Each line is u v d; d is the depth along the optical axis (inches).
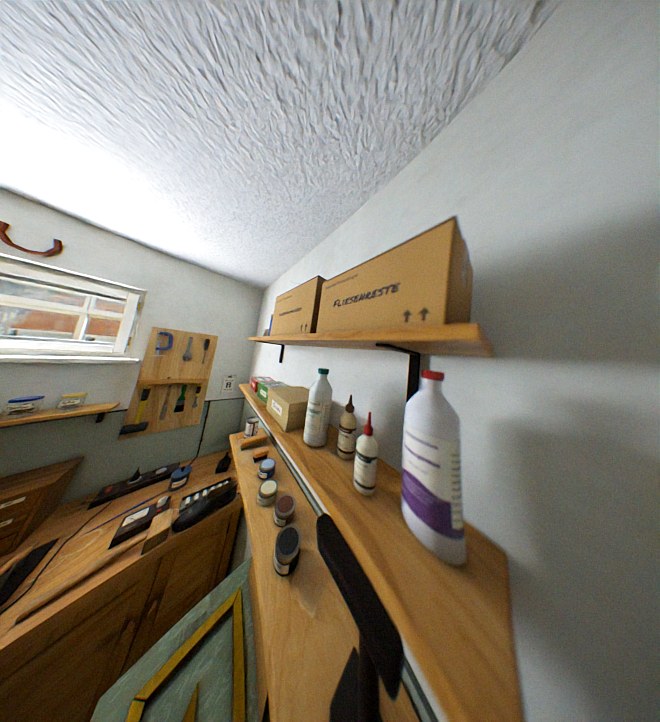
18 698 28.90
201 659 26.01
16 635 27.54
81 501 41.94
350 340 11.97
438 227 8.84
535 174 12.11
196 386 53.45
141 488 44.15
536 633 10.04
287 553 17.26
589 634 9.18
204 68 16.65
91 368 42.11
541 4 13.50
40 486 35.37
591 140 10.99
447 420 9.57
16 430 38.18
